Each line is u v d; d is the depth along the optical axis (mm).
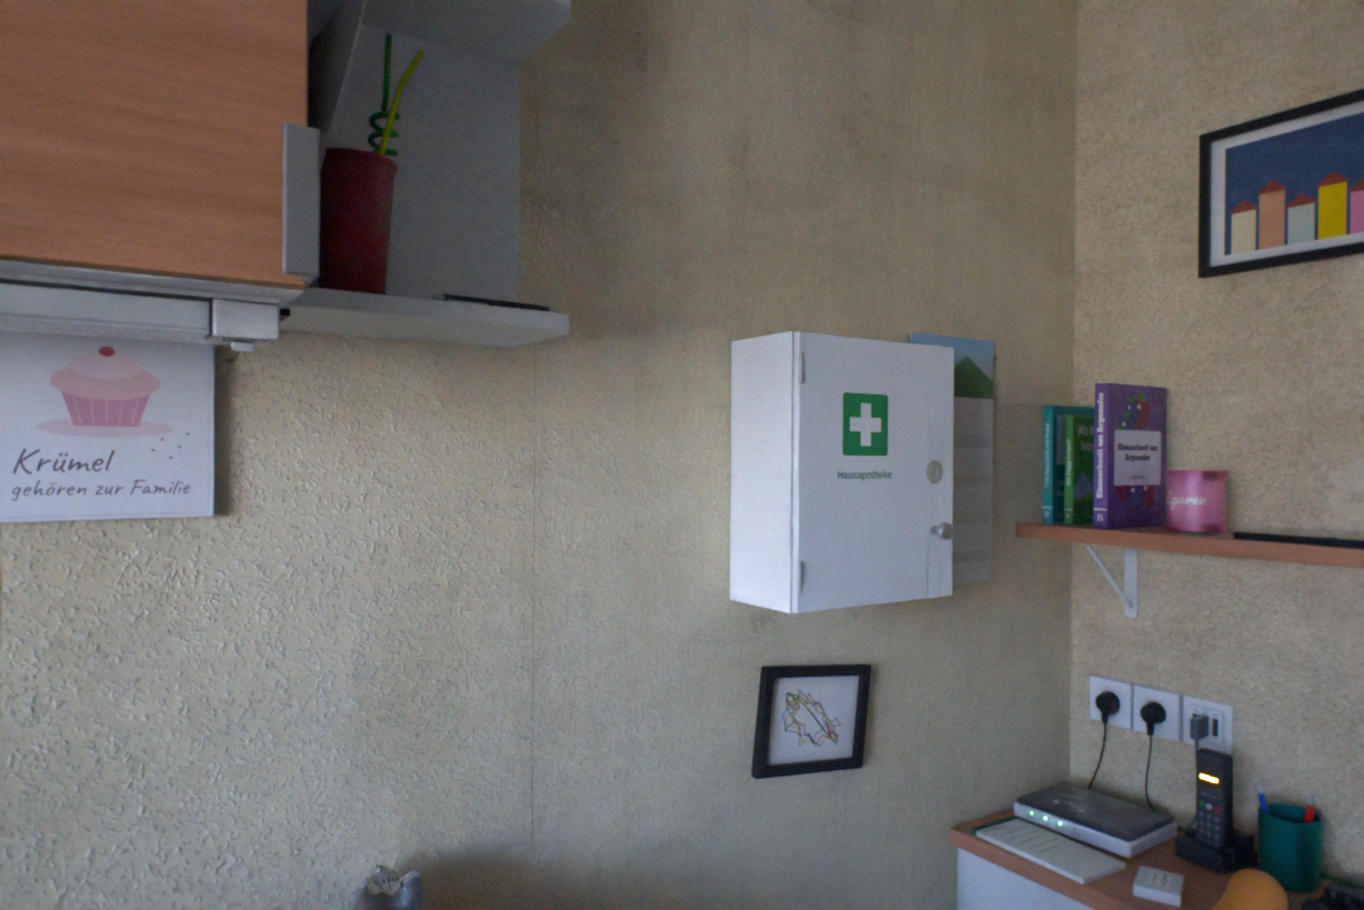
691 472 1271
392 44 1026
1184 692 1578
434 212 1054
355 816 1025
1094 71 1721
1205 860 1405
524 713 1136
